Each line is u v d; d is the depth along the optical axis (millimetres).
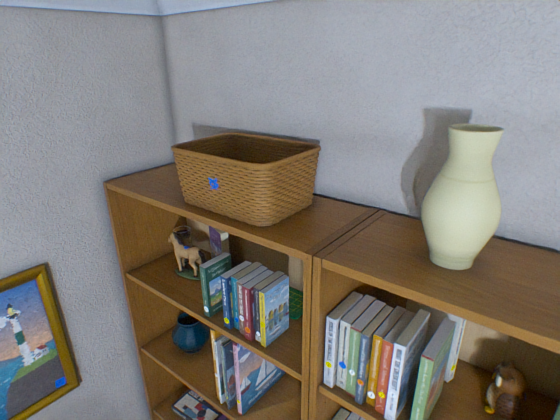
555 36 697
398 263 758
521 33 726
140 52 1317
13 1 1003
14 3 1007
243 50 1159
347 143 1034
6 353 1198
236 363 1177
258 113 1200
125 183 1279
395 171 973
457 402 875
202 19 1224
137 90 1342
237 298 1076
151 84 1378
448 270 730
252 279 1047
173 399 1760
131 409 1675
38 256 1218
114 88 1277
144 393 1712
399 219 955
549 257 767
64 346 1329
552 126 741
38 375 1296
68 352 1345
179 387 1820
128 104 1329
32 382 1286
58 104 1157
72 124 1201
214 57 1243
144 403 1727
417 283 692
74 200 1264
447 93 839
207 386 1379
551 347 556
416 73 867
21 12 1031
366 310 878
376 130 970
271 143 1128
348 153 1042
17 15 1026
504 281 691
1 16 1000
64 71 1147
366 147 1002
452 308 635
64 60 1140
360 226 922
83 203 1289
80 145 1236
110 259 1419
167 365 1477
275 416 1259
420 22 829
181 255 1366
